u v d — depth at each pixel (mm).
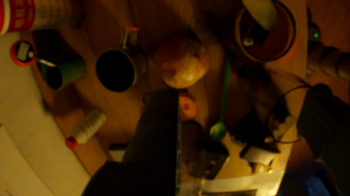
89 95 364
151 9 258
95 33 292
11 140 193
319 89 76
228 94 308
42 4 172
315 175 1459
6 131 189
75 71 291
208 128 351
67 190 297
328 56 456
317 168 1402
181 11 252
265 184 419
